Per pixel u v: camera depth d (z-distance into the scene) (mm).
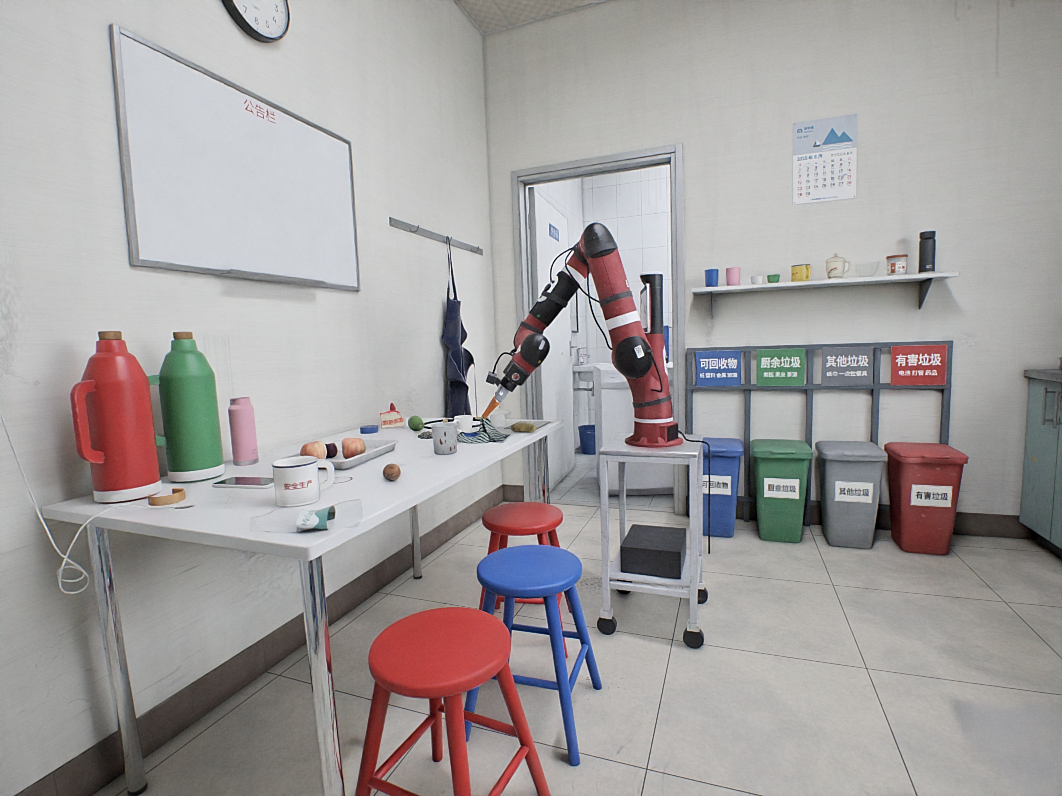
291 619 1826
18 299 1104
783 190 2741
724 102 2792
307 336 1899
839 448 2502
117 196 1291
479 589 2269
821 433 2807
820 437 2811
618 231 5337
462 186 2998
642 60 2915
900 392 2653
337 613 2039
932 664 1609
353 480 1272
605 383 3392
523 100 3185
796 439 2855
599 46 2989
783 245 2771
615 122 3007
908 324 2607
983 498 2572
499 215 3326
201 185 1492
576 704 1515
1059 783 1146
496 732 1414
